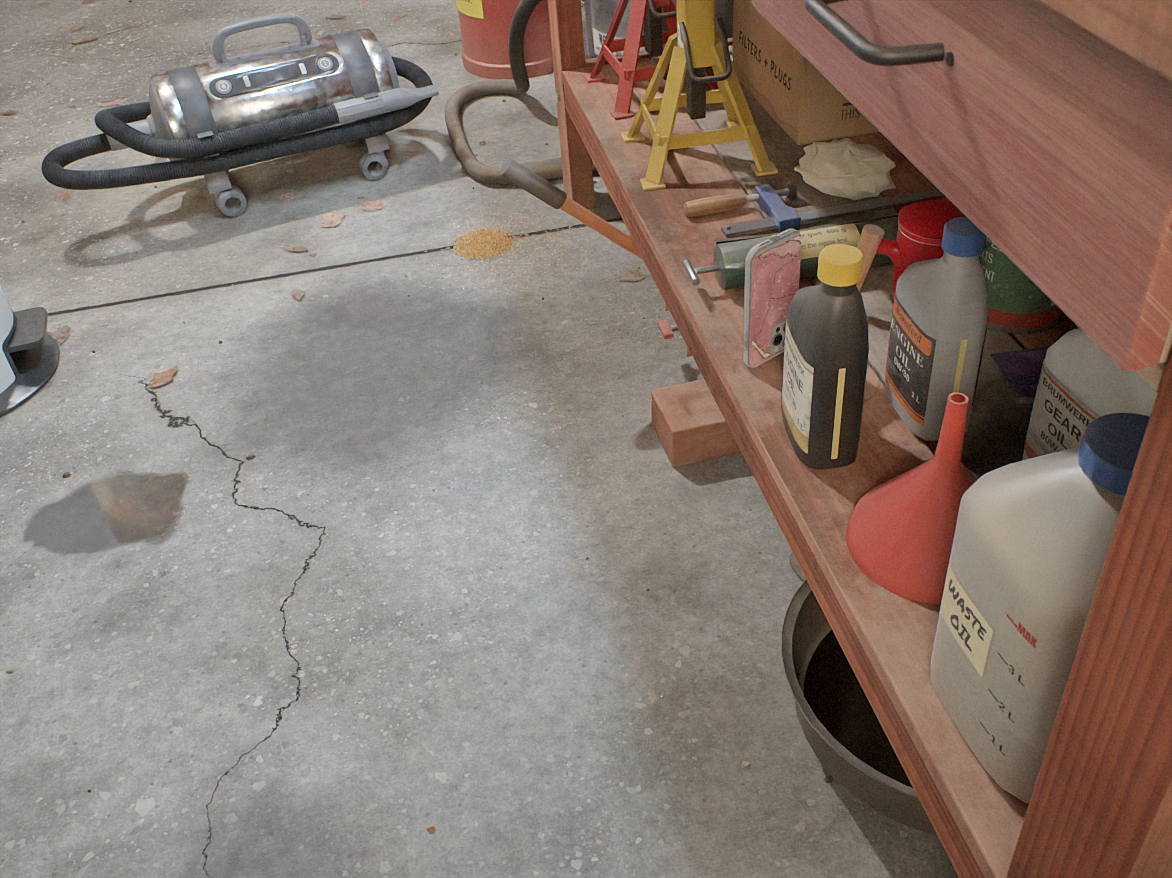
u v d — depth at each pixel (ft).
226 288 6.655
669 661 4.294
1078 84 1.625
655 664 4.288
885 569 3.270
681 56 5.125
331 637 4.505
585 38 9.373
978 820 2.704
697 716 4.092
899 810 3.559
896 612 3.217
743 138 5.282
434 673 4.328
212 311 6.467
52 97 9.181
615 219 6.971
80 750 4.165
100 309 6.570
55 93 9.245
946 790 2.789
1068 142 1.675
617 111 5.948
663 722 4.082
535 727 4.104
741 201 5.043
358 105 7.160
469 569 4.742
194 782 4.023
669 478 5.095
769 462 3.785
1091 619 1.980
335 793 3.948
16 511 5.232
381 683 4.308
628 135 5.694
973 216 1.995
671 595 4.552
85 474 5.407
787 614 3.998
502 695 4.225
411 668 4.355
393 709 4.210
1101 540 2.329
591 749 4.015
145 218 7.418
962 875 2.808
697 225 5.000
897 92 2.197
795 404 3.647
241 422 5.638
